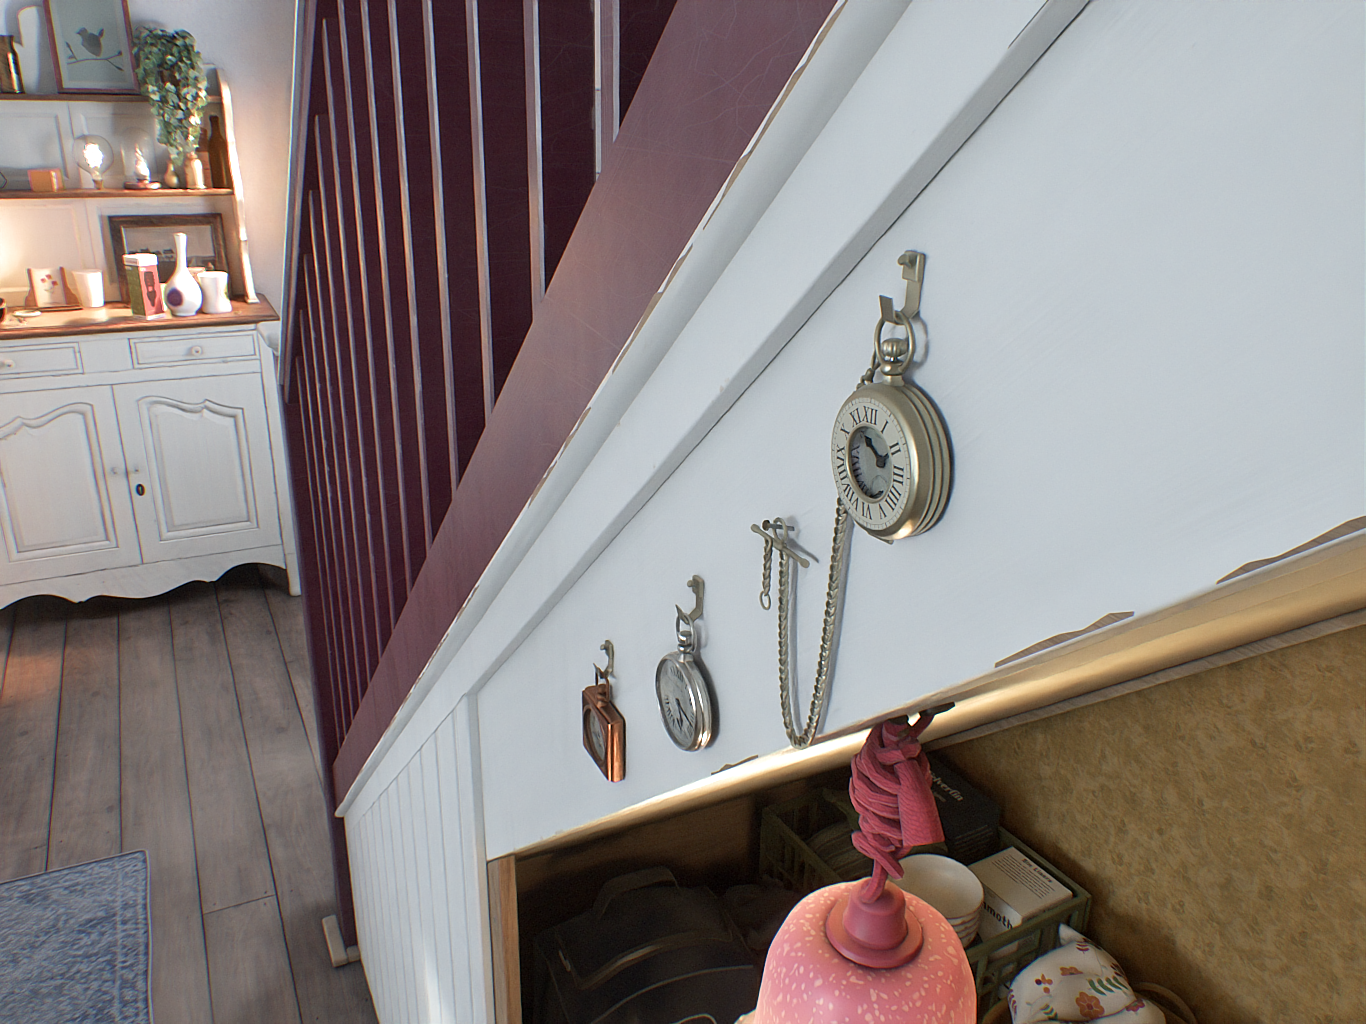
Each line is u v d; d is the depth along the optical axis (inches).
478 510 31.28
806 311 15.41
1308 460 9.13
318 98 47.06
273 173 148.30
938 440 13.17
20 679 129.66
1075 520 11.60
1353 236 8.52
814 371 15.81
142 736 119.06
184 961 88.96
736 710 19.77
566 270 21.99
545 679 30.65
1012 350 12.09
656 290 18.25
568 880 82.77
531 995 85.02
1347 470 8.84
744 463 18.15
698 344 17.95
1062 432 11.59
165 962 88.81
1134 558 10.95
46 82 132.40
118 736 118.95
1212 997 56.18
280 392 73.69
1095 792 61.65
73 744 117.33
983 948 56.29
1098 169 10.67
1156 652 24.08
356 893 85.13
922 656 14.42
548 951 55.37
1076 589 11.73
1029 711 64.65
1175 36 9.69
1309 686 48.73
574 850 82.05
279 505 146.91
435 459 37.77
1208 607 12.61
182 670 132.49
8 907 93.92
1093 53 10.53
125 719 122.12
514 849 37.00
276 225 150.65
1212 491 10.02
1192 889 56.36
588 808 28.72
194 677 131.01
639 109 17.84
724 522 19.13
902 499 13.37
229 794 109.81
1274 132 8.99
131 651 136.53
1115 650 16.88
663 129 17.16
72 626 142.33
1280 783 50.77
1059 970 54.11
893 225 13.68
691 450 19.80
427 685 42.99
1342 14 8.36
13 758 114.72
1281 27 8.81
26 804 107.57
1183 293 10.00
